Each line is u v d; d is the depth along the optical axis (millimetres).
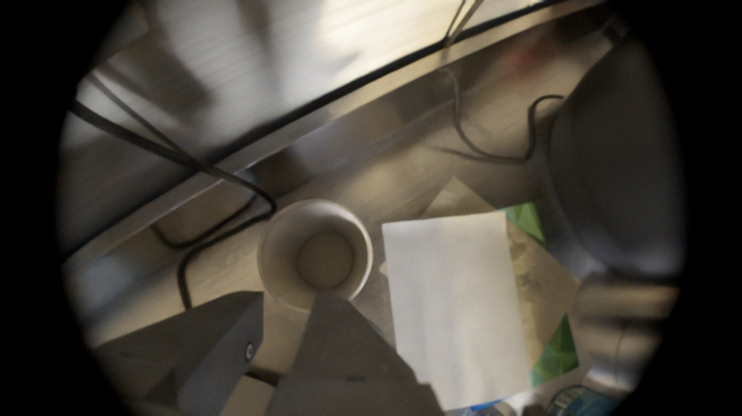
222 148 232
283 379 58
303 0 153
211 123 199
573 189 307
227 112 199
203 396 69
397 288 305
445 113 362
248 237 308
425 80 266
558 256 328
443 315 301
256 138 249
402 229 320
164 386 52
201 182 218
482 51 276
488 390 284
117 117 144
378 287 305
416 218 327
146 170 198
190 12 121
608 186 255
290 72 201
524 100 378
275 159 239
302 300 227
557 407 267
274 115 235
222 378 82
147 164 193
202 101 176
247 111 211
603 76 262
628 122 222
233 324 93
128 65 123
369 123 282
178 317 93
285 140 231
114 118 144
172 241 257
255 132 240
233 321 95
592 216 289
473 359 292
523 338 300
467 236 323
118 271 238
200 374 68
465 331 298
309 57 198
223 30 141
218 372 79
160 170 208
